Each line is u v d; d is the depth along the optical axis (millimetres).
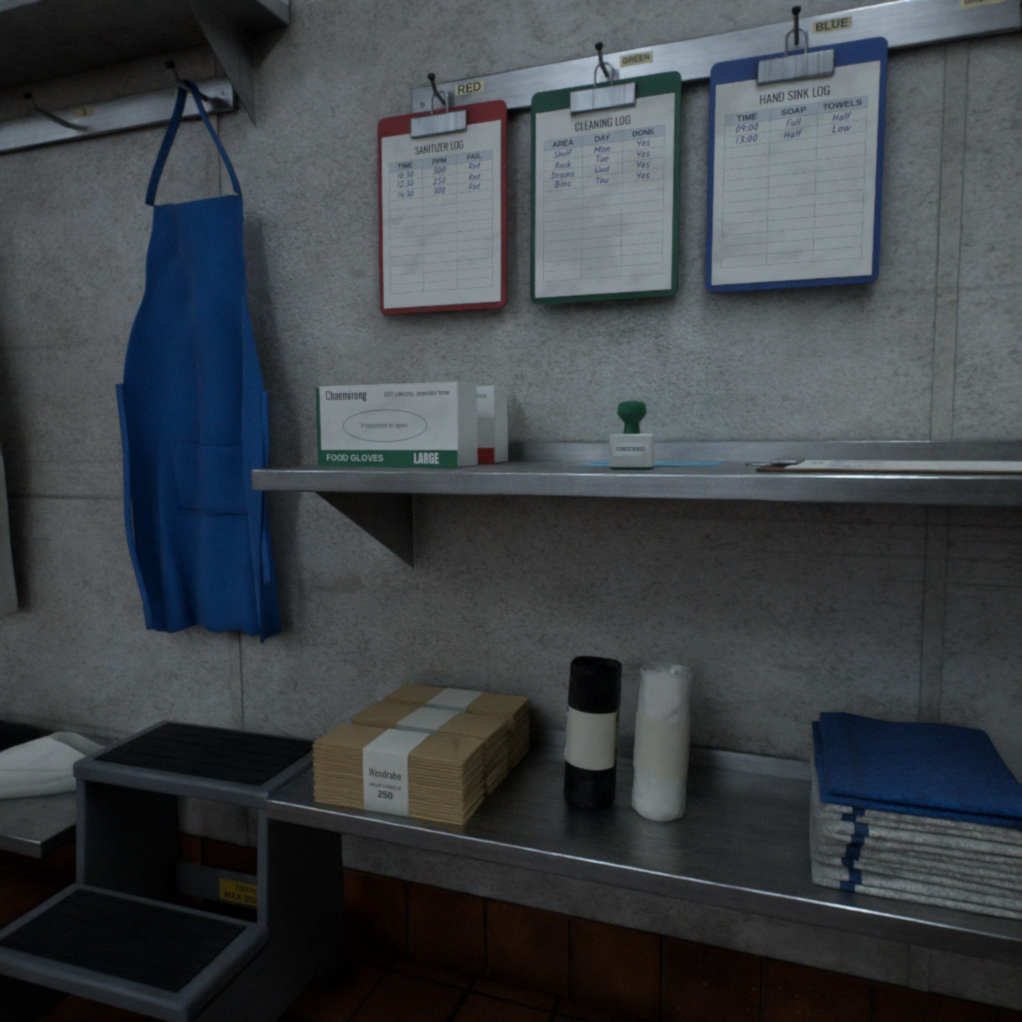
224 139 1483
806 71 1092
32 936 1204
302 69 1412
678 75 1158
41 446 1719
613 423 1273
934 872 897
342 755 1137
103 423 1651
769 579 1211
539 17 1256
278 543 1524
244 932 1213
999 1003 1152
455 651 1411
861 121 1078
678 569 1258
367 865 1519
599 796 1123
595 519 1299
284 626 1537
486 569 1375
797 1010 1249
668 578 1265
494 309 1327
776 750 1230
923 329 1107
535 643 1356
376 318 1406
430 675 1433
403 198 1327
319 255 1434
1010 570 1097
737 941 1280
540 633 1351
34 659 1786
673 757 1078
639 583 1282
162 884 1520
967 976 1164
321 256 1433
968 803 881
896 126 1096
